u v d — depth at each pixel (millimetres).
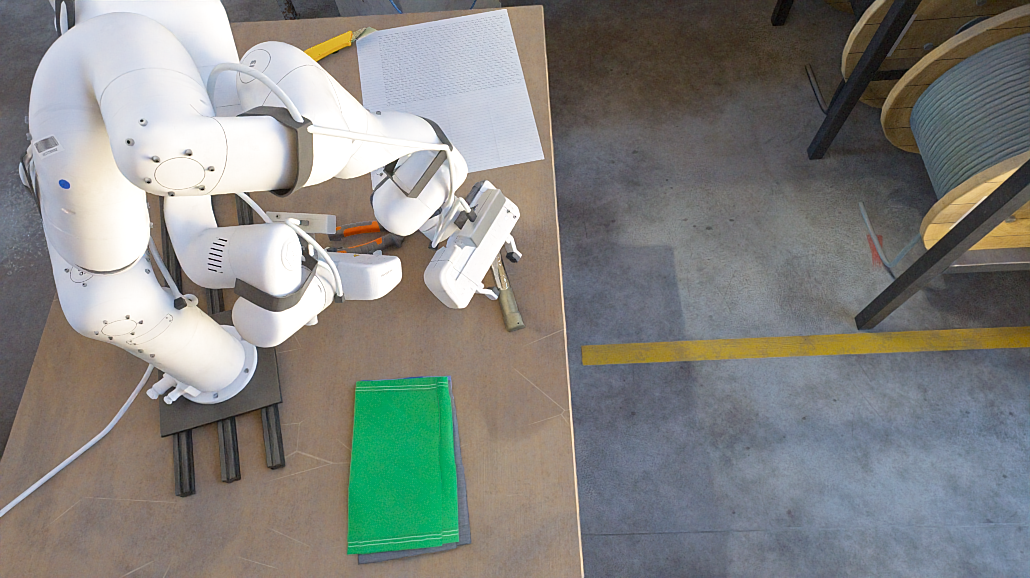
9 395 1869
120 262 680
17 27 2522
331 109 595
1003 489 1625
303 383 1012
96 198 599
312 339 1044
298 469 954
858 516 1613
